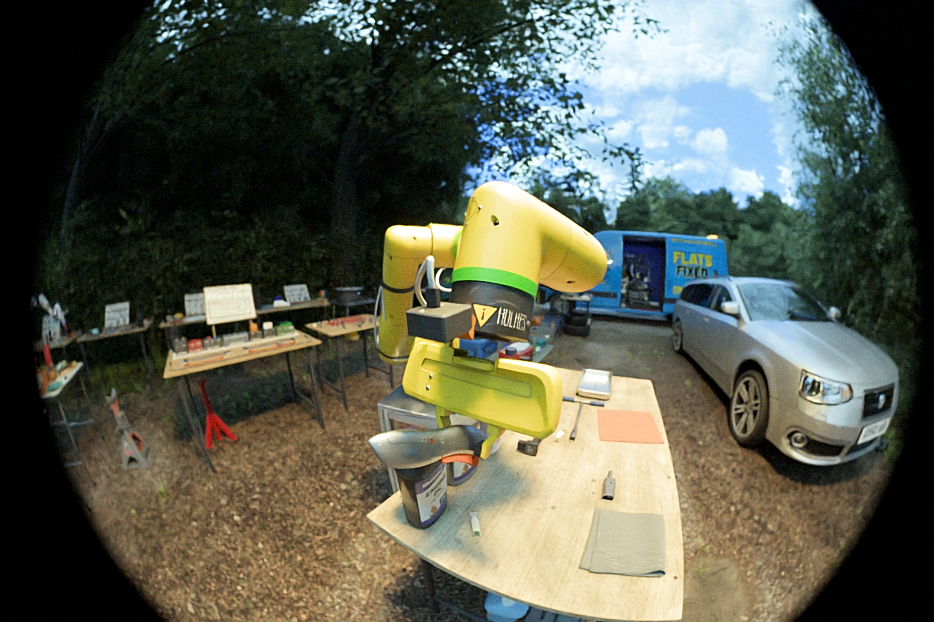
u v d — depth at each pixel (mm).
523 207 272
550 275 330
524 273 265
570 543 309
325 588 478
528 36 2453
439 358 299
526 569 265
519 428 236
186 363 836
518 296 262
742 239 22241
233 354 1155
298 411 1866
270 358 2954
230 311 1371
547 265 313
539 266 289
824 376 490
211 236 3510
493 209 271
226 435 1189
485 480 500
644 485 419
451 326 201
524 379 246
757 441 995
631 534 293
